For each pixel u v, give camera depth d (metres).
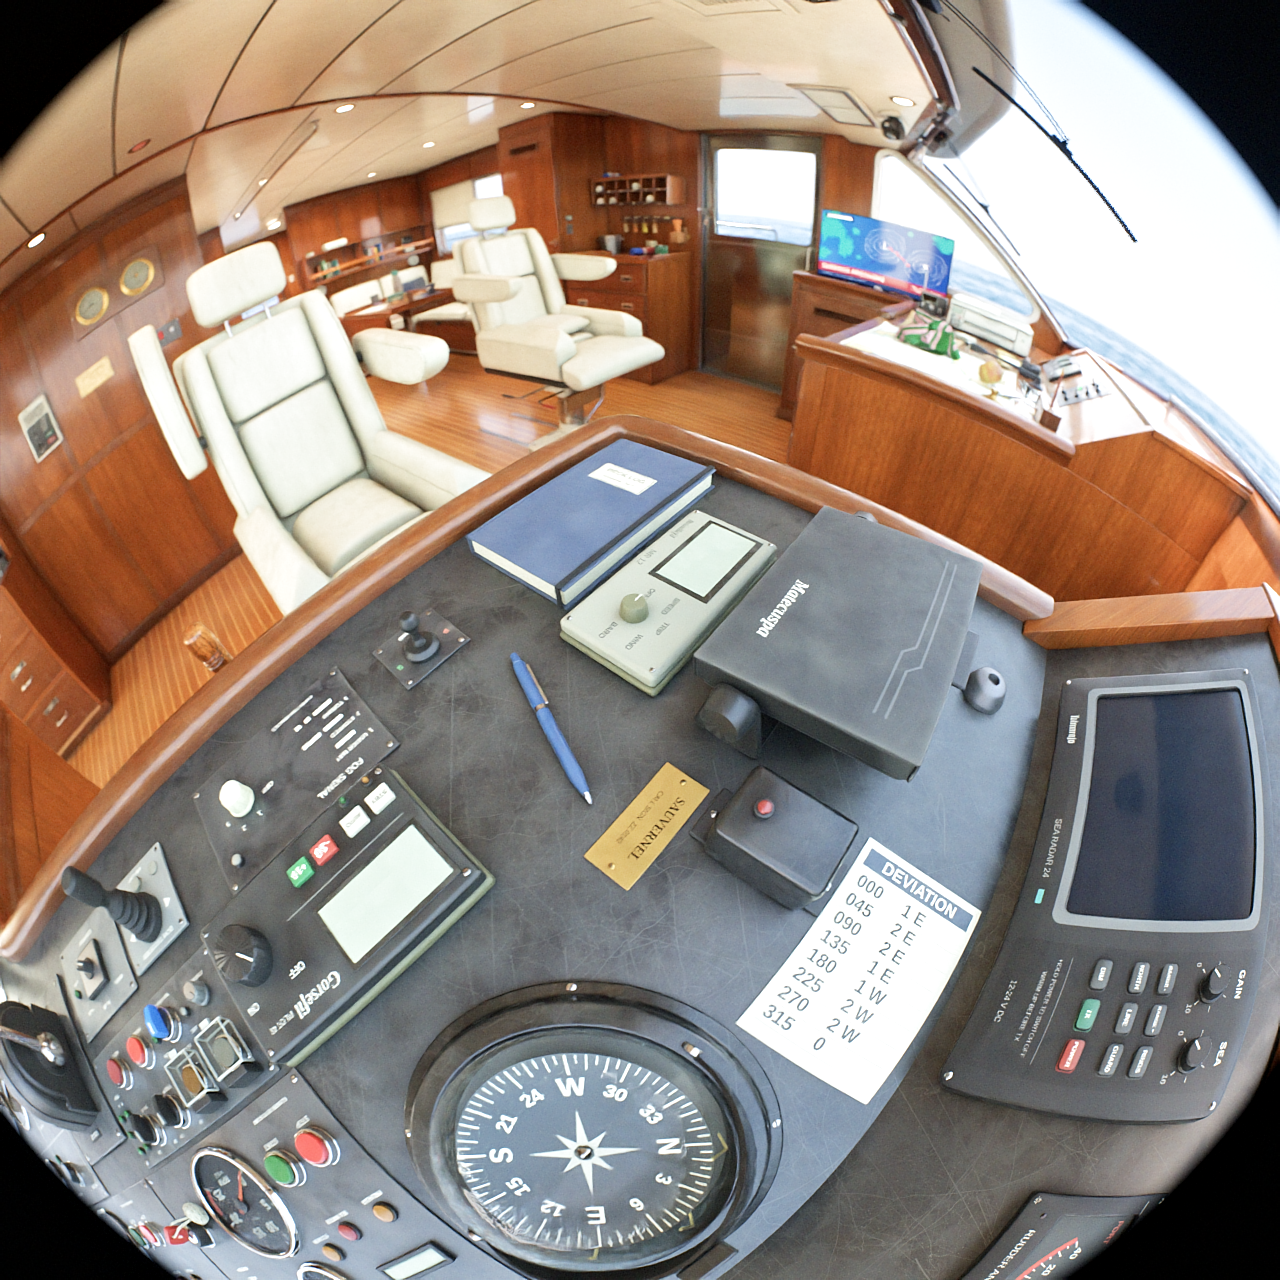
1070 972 0.144
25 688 0.930
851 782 0.309
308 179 1.941
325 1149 0.132
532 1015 0.203
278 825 0.293
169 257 0.988
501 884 0.276
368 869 0.252
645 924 0.258
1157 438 0.514
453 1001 0.224
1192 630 0.226
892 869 0.263
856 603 0.325
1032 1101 0.096
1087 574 0.822
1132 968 0.112
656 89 1.201
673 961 0.242
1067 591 0.888
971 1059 0.145
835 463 1.187
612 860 0.284
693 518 0.471
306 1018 0.184
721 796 0.306
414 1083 0.181
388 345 0.979
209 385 0.792
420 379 0.990
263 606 1.810
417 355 0.927
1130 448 0.586
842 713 0.264
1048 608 0.374
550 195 2.347
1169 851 0.142
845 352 0.951
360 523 1.050
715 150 1.982
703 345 3.148
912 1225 0.074
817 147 1.639
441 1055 0.184
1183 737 0.181
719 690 0.298
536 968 0.241
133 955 0.192
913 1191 0.096
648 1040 0.193
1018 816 0.272
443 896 0.245
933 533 0.448
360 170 2.291
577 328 2.011
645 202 2.314
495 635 0.412
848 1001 0.212
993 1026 0.153
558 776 0.326
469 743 0.344
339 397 1.120
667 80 1.089
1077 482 0.734
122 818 0.270
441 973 0.236
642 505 0.487
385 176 2.882
